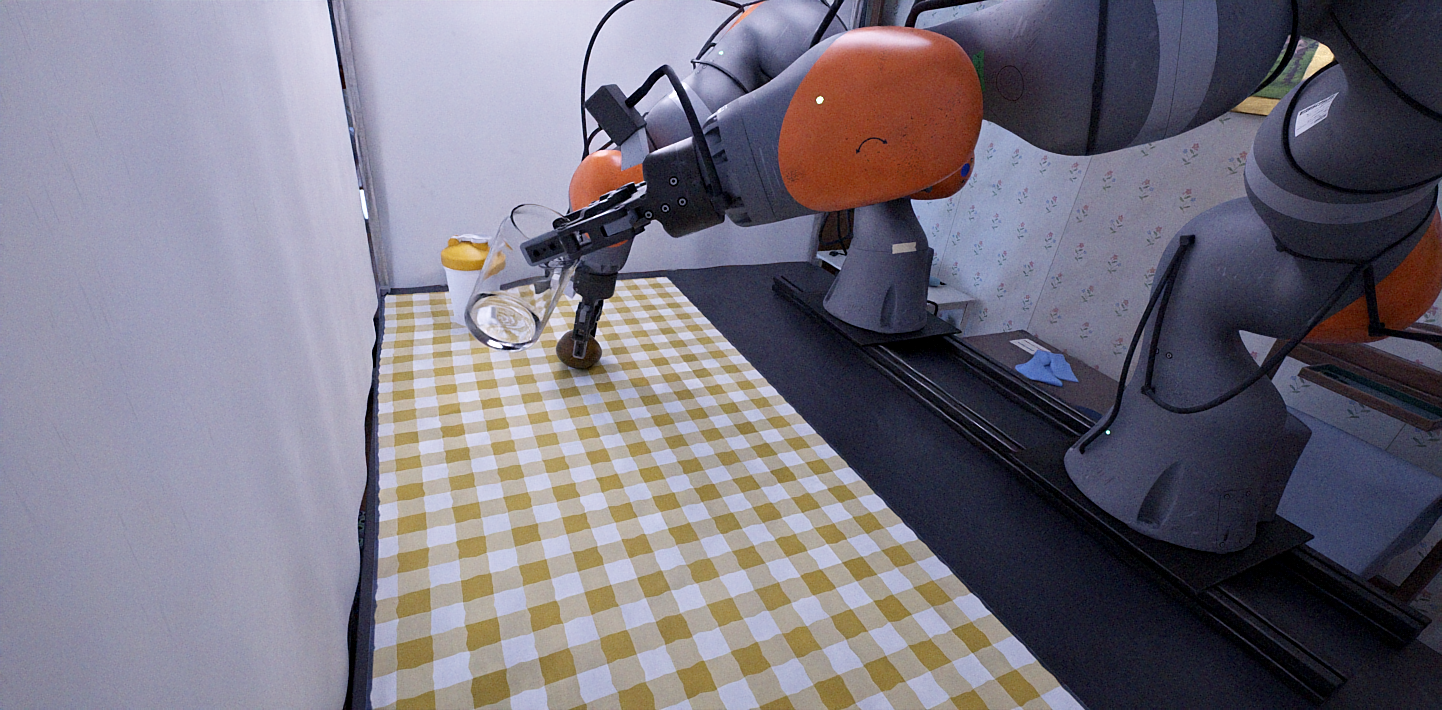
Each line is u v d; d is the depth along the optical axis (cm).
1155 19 37.8
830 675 63.9
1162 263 79.1
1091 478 87.3
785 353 129.7
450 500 81.6
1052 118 43.8
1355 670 70.7
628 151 49.2
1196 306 74.9
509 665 61.6
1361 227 55.6
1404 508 108.0
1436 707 67.3
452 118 130.4
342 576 63.4
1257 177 58.5
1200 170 160.9
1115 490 84.0
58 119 22.4
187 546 28.1
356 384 91.4
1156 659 69.5
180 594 27.1
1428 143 41.9
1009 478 97.6
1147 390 79.9
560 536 77.7
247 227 45.3
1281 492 84.7
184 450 29.4
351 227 105.5
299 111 71.9
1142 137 42.9
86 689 20.3
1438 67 37.9
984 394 121.7
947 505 90.2
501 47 128.0
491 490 84.0
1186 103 40.1
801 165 44.1
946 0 44.3
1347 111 46.2
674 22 140.2
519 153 139.2
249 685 33.4
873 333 132.0
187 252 33.9
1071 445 99.5
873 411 112.0
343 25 113.7
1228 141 154.6
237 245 42.3
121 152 27.5
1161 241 171.4
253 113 49.2
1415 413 107.1
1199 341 75.9
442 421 97.0
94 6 27.0
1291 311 68.1
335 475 63.4
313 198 72.9
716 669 63.3
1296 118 52.7
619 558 75.3
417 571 70.8
